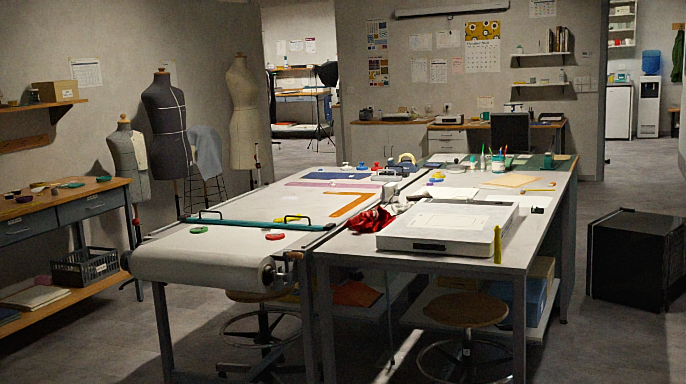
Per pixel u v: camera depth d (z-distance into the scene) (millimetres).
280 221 2956
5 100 4178
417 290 4278
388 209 3087
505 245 2442
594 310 4025
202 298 4625
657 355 3422
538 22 7420
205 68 6102
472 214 2673
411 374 3381
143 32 5319
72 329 4222
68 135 4655
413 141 7810
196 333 4044
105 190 4270
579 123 7489
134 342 3970
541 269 3587
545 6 7350
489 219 2583
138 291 4608
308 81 12873
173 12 5651
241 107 5954
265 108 7120
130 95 5210
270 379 3258
